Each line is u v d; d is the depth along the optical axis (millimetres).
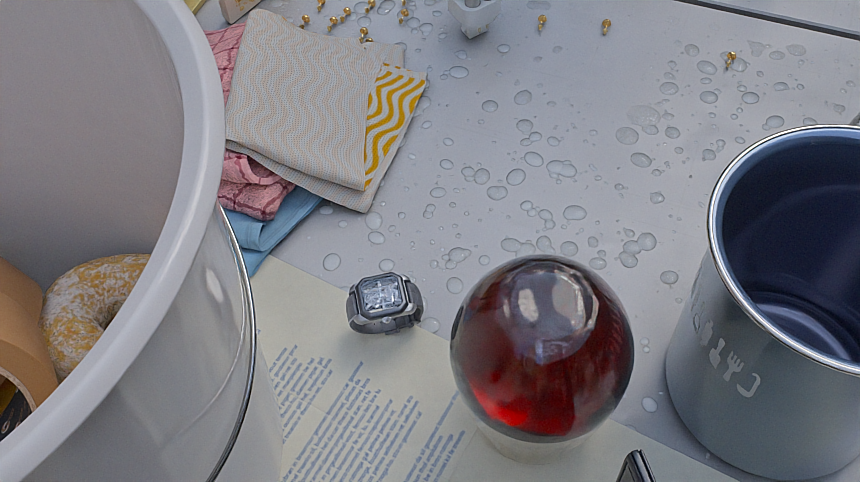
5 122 416
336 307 531
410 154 596
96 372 220
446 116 615
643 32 652
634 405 486
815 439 399
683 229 551
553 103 617
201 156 258
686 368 442
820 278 483
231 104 556
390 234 560
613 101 615
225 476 366
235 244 395
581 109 612
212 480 312
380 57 637
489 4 624
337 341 517
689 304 431
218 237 313
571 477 464
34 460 210
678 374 456
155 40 311
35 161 438
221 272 316
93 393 218
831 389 357
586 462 469
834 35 650
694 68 629
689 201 563
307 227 567
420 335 517
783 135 396
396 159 595
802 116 599
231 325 335
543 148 594
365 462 475
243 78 570
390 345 514
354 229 564
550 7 673
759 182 413
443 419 486
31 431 211
